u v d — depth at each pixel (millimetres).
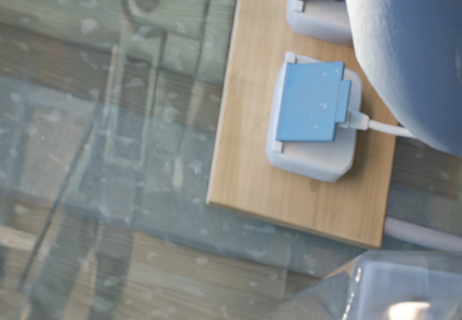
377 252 1553
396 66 80
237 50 1361
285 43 1367
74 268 1539
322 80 1268
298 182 1353
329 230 1351
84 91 1595
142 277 1546
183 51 1581
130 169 1532
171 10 1585
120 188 1529
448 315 1285
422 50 78
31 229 1539
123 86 1601
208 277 1555
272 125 1320
